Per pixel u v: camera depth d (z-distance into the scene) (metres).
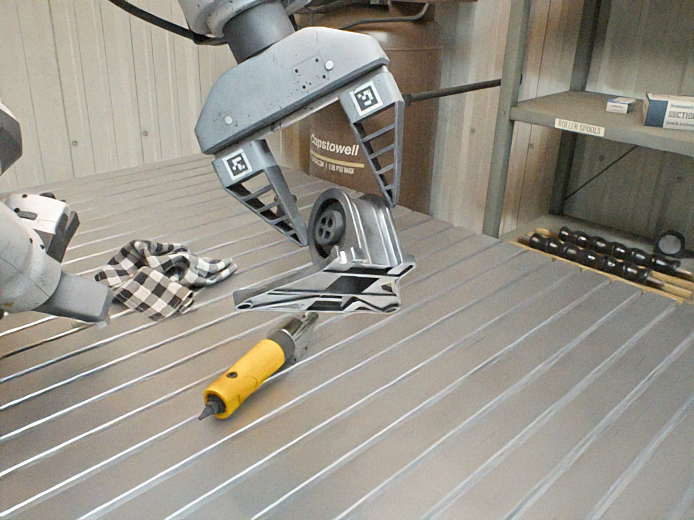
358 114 0.462
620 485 0.695
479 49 2.132
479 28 2.108
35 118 1.818
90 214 1.330
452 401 0.800
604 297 1.067
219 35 0.488
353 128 0.465
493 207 1.741
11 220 0.605
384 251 0.464
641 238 1.883
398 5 1.821
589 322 0.990
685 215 1.823
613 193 1.953
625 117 1.564
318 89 0.457
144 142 2.082
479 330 0.962
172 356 0.869
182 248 1.122
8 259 0.605
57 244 0.699
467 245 1.246
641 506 0.653
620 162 1.913
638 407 0.801
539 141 2.074
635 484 0.680
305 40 0.452
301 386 0.818
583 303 1.045
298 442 0.730
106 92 1.938
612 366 0.882
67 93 1.860
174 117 2.128
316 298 0.485
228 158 0.490
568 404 0.802
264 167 0.487
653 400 0.815
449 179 2.362
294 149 2.553
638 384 0.845
